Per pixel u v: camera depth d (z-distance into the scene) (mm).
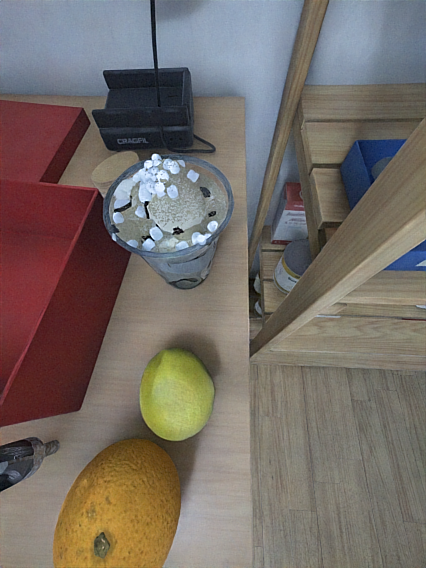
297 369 1047
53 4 339
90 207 198
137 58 387
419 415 967
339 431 949
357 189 270
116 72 344
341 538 825
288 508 858
